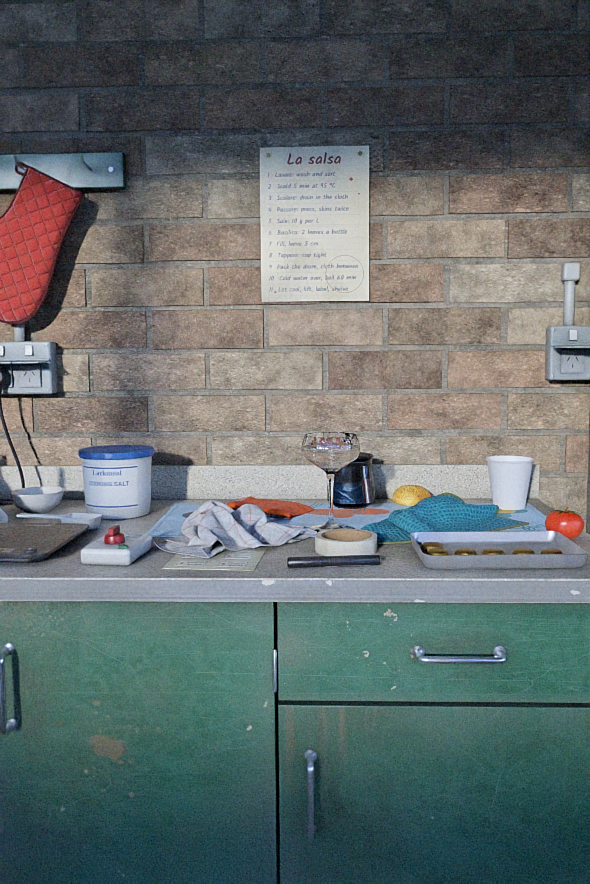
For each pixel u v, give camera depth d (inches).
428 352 66.89
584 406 66.82
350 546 48.51
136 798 46.99
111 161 65.37
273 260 66.28
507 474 61.44
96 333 67.80
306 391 67.76
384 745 46.05
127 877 47.53
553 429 67.28
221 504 56.54
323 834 46.76
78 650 46.18
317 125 65.34
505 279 66.04
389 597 44.20
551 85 64.26
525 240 65.60
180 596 44.66
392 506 64.07
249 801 46.73
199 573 45.53
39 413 68.69
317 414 67.76
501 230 65.62
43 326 67.92
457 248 65.91
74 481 68.43
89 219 66.95
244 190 66.10
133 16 65.01
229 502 61.19
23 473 68.54
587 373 64.78
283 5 64.50
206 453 68.60
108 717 46.52
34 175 64.10
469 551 48.21
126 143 66.06
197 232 66.58
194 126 65.66
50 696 46.54
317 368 67.36
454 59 64.31
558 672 45.20
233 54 64.97
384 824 46.55
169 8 64.84
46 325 67.90
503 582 43.86
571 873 46.41
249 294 66.90
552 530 52.25
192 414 68.19
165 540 52.81
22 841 47.55
